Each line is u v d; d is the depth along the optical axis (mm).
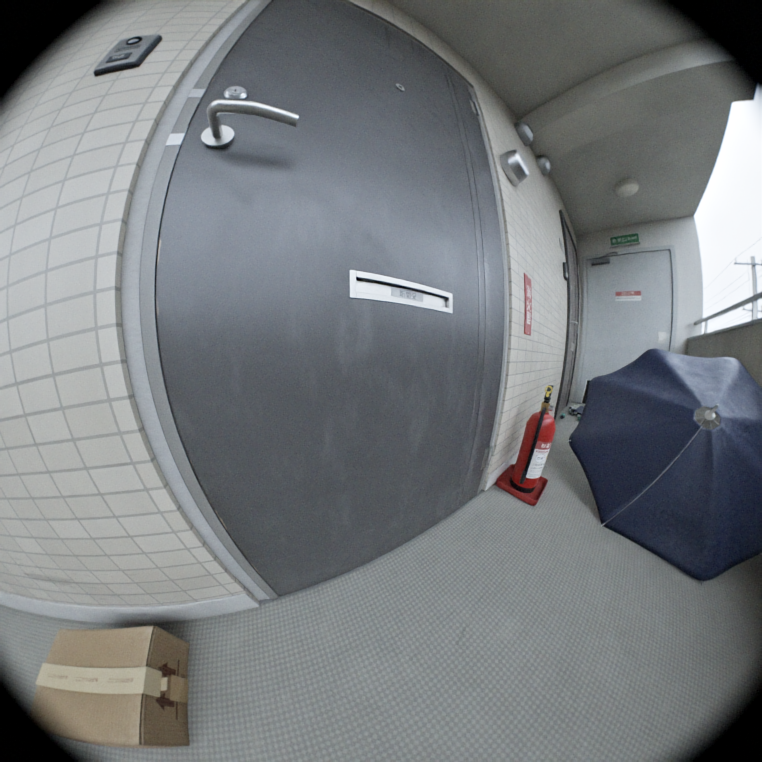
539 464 592
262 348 215
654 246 646
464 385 448
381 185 231
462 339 410
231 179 127
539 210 603
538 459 590
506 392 592
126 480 123
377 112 170
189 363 167
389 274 284
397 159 227
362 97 144
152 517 145
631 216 677
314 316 241
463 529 525
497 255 437
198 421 184
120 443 119
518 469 665
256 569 254
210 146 88
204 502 196
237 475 222
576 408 1404
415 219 281
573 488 584
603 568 237
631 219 707
